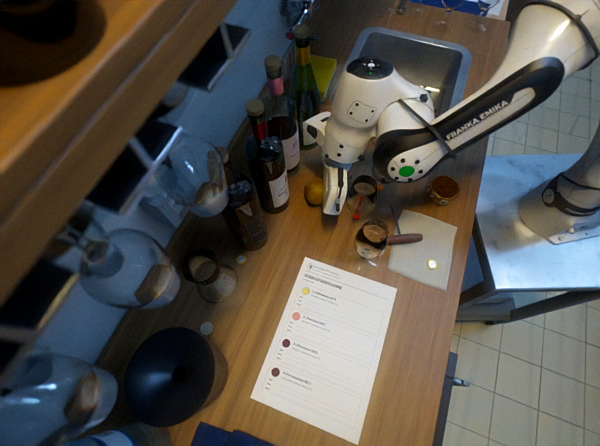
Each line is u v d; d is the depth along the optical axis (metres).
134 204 0.518
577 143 1.960
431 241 0.728
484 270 0.888
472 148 0.840
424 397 0.595
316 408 0.591
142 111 0.168
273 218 0.766
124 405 0.602
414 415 0.583
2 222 0.121
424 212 0.762
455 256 0.713
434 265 0.701
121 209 0.183
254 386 0.611
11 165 0.117
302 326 0.655
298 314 0.666
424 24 1.064
